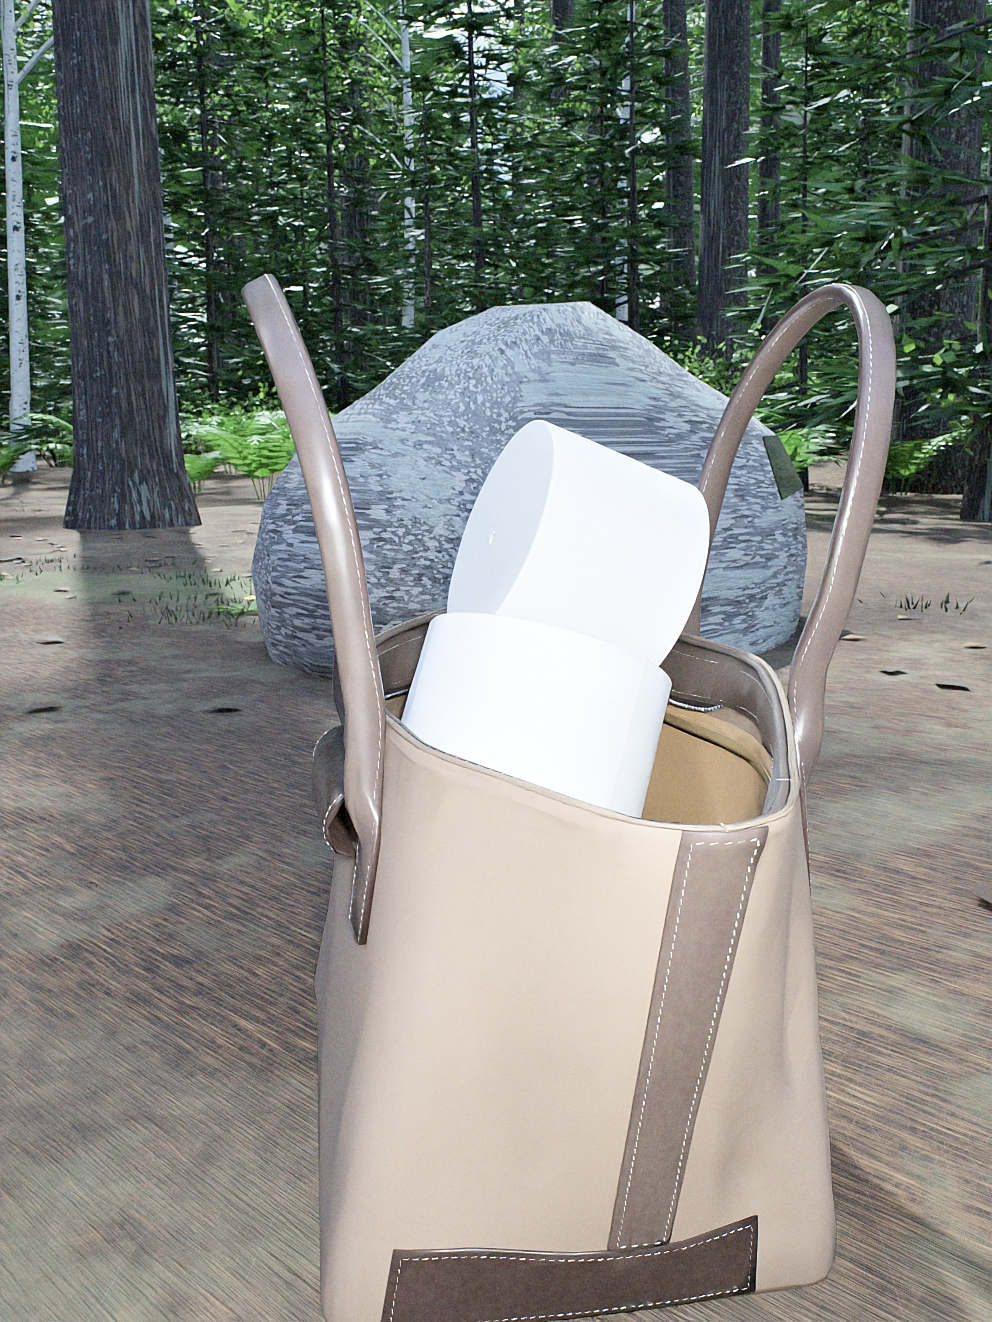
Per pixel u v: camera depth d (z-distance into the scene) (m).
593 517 0.588
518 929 0.385
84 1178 0.549
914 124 4.075
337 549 0.437
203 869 0.944
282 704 1.531
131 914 0.855
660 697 0.571
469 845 0.396
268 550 1.713
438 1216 0.434
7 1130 0.588
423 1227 0.435
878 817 1.053
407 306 14.602
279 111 17.445
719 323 11.005
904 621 2.151
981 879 0.904
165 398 4.716
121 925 0.836
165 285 4.668
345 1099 0.464
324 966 0.651
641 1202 0.418
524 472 0.629
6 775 1.218
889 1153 0.561
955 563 3.100
